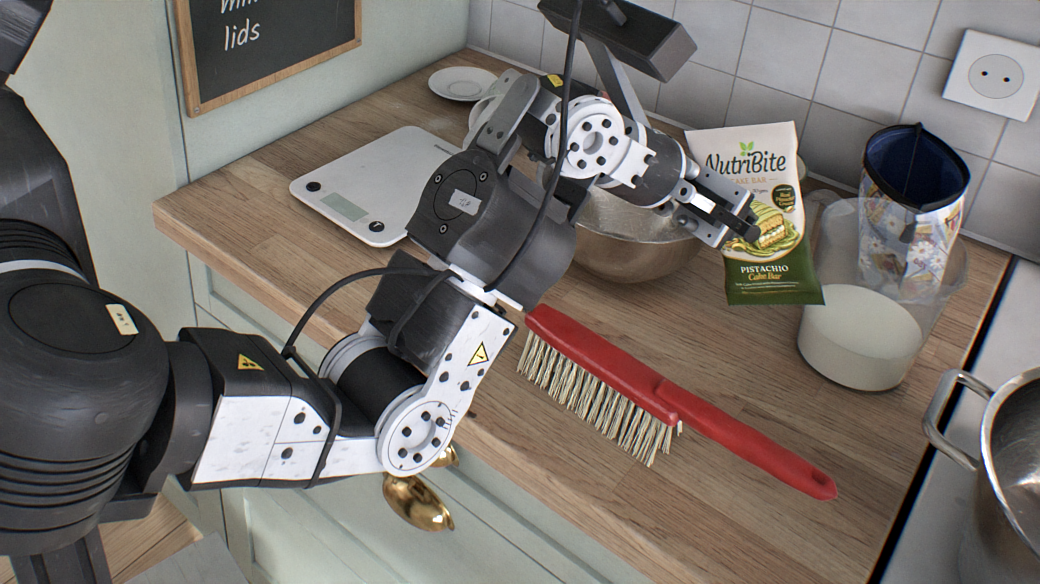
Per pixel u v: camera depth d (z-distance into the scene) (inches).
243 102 43.19
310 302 35.00
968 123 38.31
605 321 34.46
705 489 27.83
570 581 32.21
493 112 23.26
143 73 39.82
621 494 27.59
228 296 43.14
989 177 38.55
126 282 51.49
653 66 20.10
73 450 14.81
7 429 14.36
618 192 23.74
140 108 41.31
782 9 41.96
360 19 47.06
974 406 31.11
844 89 41.39
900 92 39.74
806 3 41.09
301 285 35.88
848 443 29.55
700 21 45.05
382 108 49.09
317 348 39.08
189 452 17.30
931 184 39.42
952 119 38.69
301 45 44.25
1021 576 21.49
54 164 19.15
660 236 38.41
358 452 20.32
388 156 43.37
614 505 27.24
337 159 43.02
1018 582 21.64
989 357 33.25
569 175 21.82
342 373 21.97
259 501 49.43
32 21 24.69
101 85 43.94
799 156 41.77
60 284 16.99
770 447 25.78
